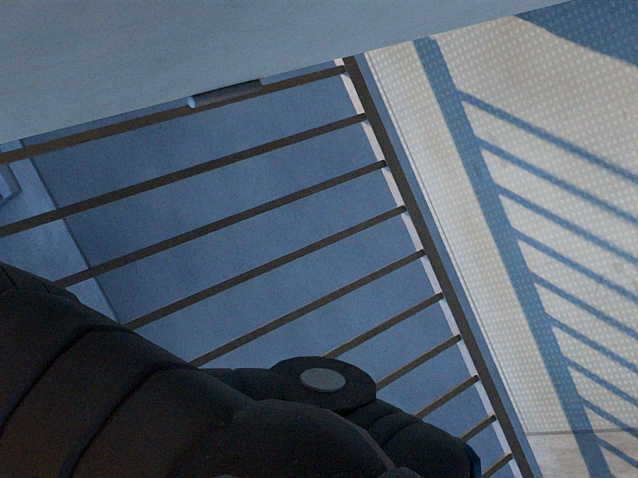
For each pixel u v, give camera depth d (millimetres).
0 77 406
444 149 1991
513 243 1990
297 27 550
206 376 109
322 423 103
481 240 2048
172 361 107
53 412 98
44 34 369
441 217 2096
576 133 1749
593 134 1726
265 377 159
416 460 153
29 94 457
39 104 487
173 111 1609
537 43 1711
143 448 97
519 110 1811
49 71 428
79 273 1468
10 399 99
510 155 1879
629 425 2022
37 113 506
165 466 97
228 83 649
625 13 1569
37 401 98
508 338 2142
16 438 98
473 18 809
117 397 99
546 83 1740
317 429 101
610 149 1717
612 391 2007
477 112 1882
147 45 451
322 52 675
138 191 1550
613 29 1597
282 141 1764
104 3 359
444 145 1985
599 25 1611
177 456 97
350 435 104
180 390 101
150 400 99
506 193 1935
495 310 2126
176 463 96
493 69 1805
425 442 156
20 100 462
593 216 1816
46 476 97
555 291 1976
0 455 98
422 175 2072
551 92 1742
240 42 529
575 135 1753
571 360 2043
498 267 2054
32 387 99
